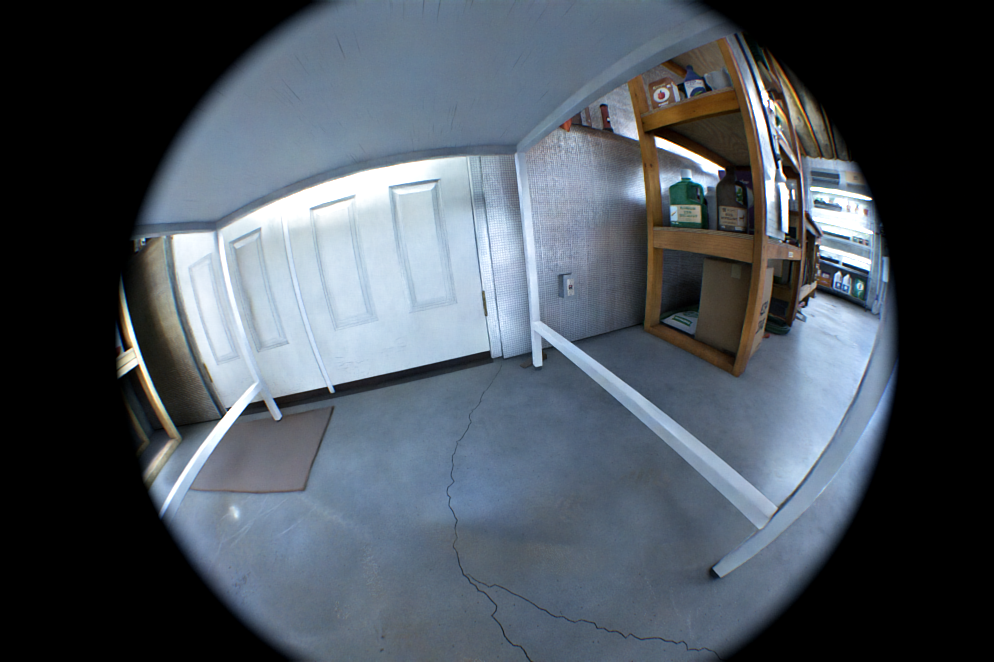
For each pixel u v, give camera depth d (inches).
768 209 19.94
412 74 9.84
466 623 9.63
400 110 14.32
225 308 25.90
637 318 53.20
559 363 42.59
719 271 33.27
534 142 24.53
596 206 40.83
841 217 46.31
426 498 20.51
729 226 27.29
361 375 39.34
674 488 17.66
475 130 21.71
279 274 28.92
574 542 15.37
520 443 26.87
